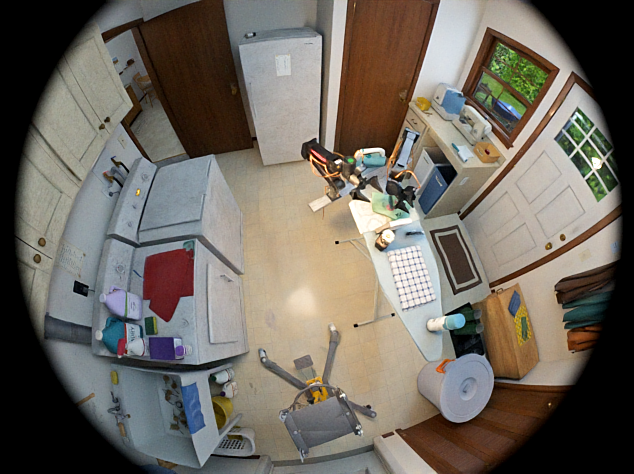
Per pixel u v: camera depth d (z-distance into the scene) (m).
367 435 1.131
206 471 0.658
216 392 1.286
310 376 1.430
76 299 0.578
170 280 0.904
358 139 2.370
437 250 2.025
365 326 1.658
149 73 1.440
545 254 1.088
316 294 1.802
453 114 1.727
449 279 1.856
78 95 0.400
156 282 0.889
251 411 1.230
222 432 0.835
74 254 0.632
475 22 1.049
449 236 2.118
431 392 1.061
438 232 2.138
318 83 1.683
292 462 0.980
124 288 0.825
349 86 1.737
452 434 0.789
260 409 1.248
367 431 1.153
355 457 0.985
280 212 2.232
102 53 0.456
